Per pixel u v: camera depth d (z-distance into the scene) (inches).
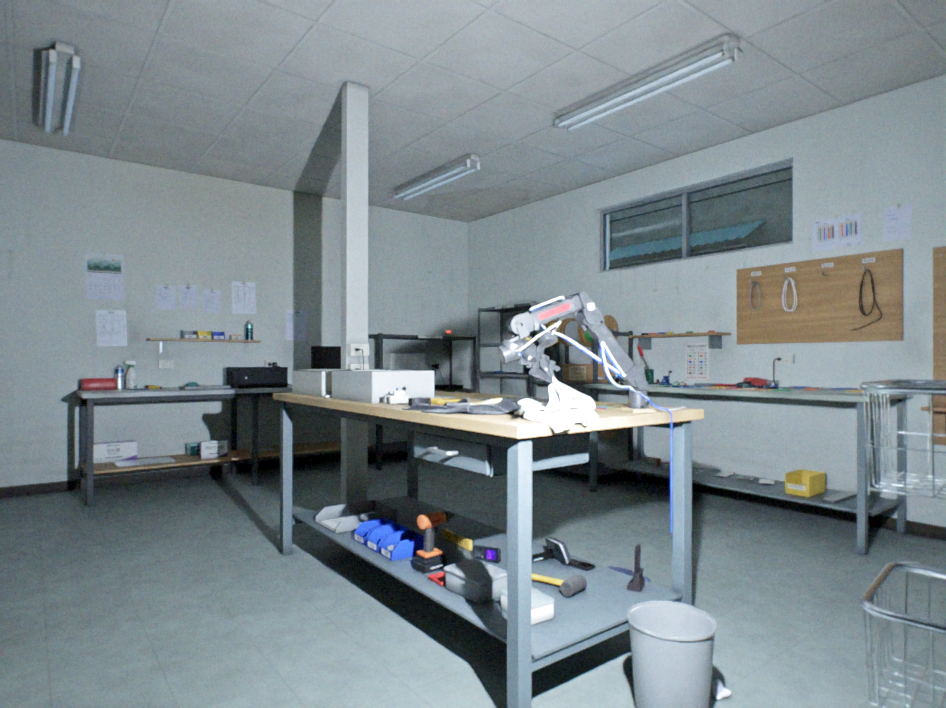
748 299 169.15
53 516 152.82
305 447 217.17
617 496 176.52
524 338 74.65
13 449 175.20
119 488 186.40
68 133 169.44
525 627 64.57
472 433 71.34
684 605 71.70
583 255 220.62
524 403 70.00
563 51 124.25
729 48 119.60
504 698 70.78
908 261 139.12
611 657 80.61
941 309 133.42
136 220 194.91
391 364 236.07
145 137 172.47
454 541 105.83
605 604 79.21
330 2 107.33
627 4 107.81
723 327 176.13
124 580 108.49
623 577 89.10
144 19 112.71
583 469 199.10
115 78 136.34
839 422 150.86
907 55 125.52
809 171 156.86
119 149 182.30
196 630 88.46
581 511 158.87
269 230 221.67
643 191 199.20
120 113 155.69
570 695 71.43
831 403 152.38
